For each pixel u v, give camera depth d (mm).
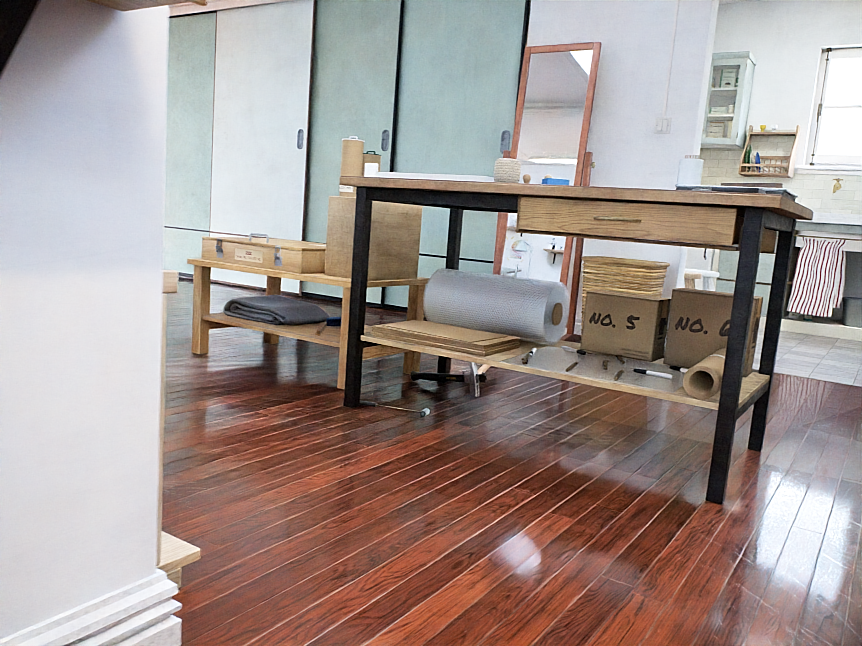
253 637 1095
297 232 5344
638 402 2832
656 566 1435
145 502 907
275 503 1597
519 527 1569
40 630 804
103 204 802
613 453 2149
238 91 5556
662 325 2361
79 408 813
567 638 1157
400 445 2070
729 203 1694
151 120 837
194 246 6023
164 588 931
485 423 2366
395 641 1113
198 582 1241
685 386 1847
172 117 6041
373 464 1895
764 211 1707
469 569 1364
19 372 751
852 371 3960
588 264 3817
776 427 2608
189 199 6009
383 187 2248
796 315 5676
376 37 4858
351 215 2668
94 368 822
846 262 5829
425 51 4696
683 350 2268
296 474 1781
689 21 3829
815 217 5375
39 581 803
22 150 722
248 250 2896
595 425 2446
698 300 2232
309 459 1895
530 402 2695
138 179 834
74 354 799
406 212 2812
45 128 738
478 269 4614
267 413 2287
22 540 780
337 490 1699
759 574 1435
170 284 1117
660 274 3799
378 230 2679
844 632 1242
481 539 1495
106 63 782
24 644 787
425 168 4769
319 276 2699
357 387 2428
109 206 809
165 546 1243
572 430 2362
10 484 760
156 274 873
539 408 2617
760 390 2119
